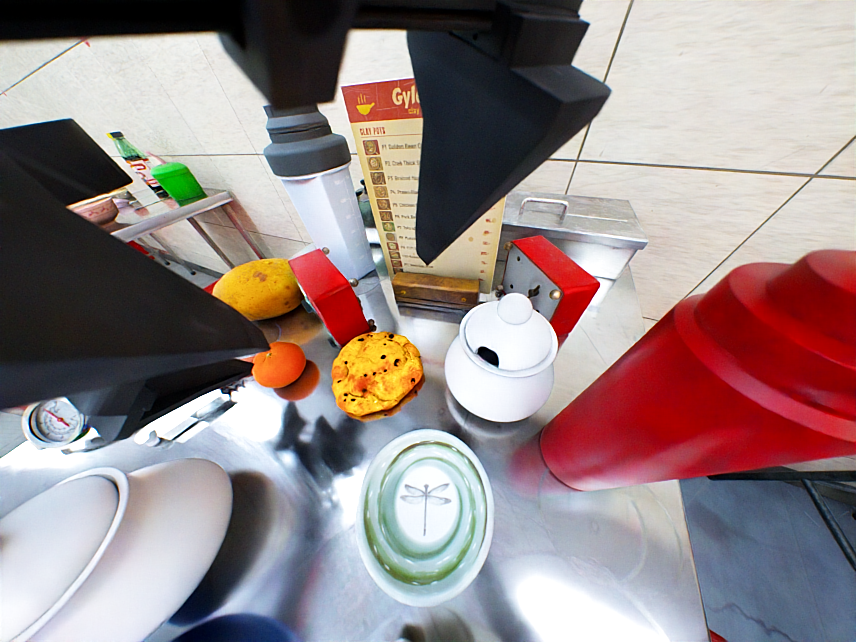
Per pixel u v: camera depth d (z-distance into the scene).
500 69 0.051
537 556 0.139
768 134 0.267
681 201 0.347
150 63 0.575
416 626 0.122
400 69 0.377
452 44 0.056
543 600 0.126
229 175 0.779
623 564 0.133
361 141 0.198
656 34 0.252
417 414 0.207
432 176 0.083
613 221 0.301
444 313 0.293
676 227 0.373
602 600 0.124
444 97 0.065
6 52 0.814
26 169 0.077
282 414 0.214
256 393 0.230
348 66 0.404
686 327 0.068
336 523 0.156
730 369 0.057
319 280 0.230
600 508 0.153
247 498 0.169
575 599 0.125
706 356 0.061
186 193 0.765
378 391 0.203
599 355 0.236
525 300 0.137
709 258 0.382
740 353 0.055
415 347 0.237
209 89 0.559
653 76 0.275
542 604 0.125
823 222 0.296
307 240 0.863
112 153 1.037
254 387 0.235
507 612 0.124
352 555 0.144
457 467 0.167
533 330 0.148
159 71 0.582
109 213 0.625
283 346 0.226
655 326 0.083
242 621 0.126
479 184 0.070
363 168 0.216
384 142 0.195
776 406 0.051
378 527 0.145
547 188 0.415
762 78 0.242
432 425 0.199
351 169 0.560
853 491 0.498
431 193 0.087
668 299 0.461
